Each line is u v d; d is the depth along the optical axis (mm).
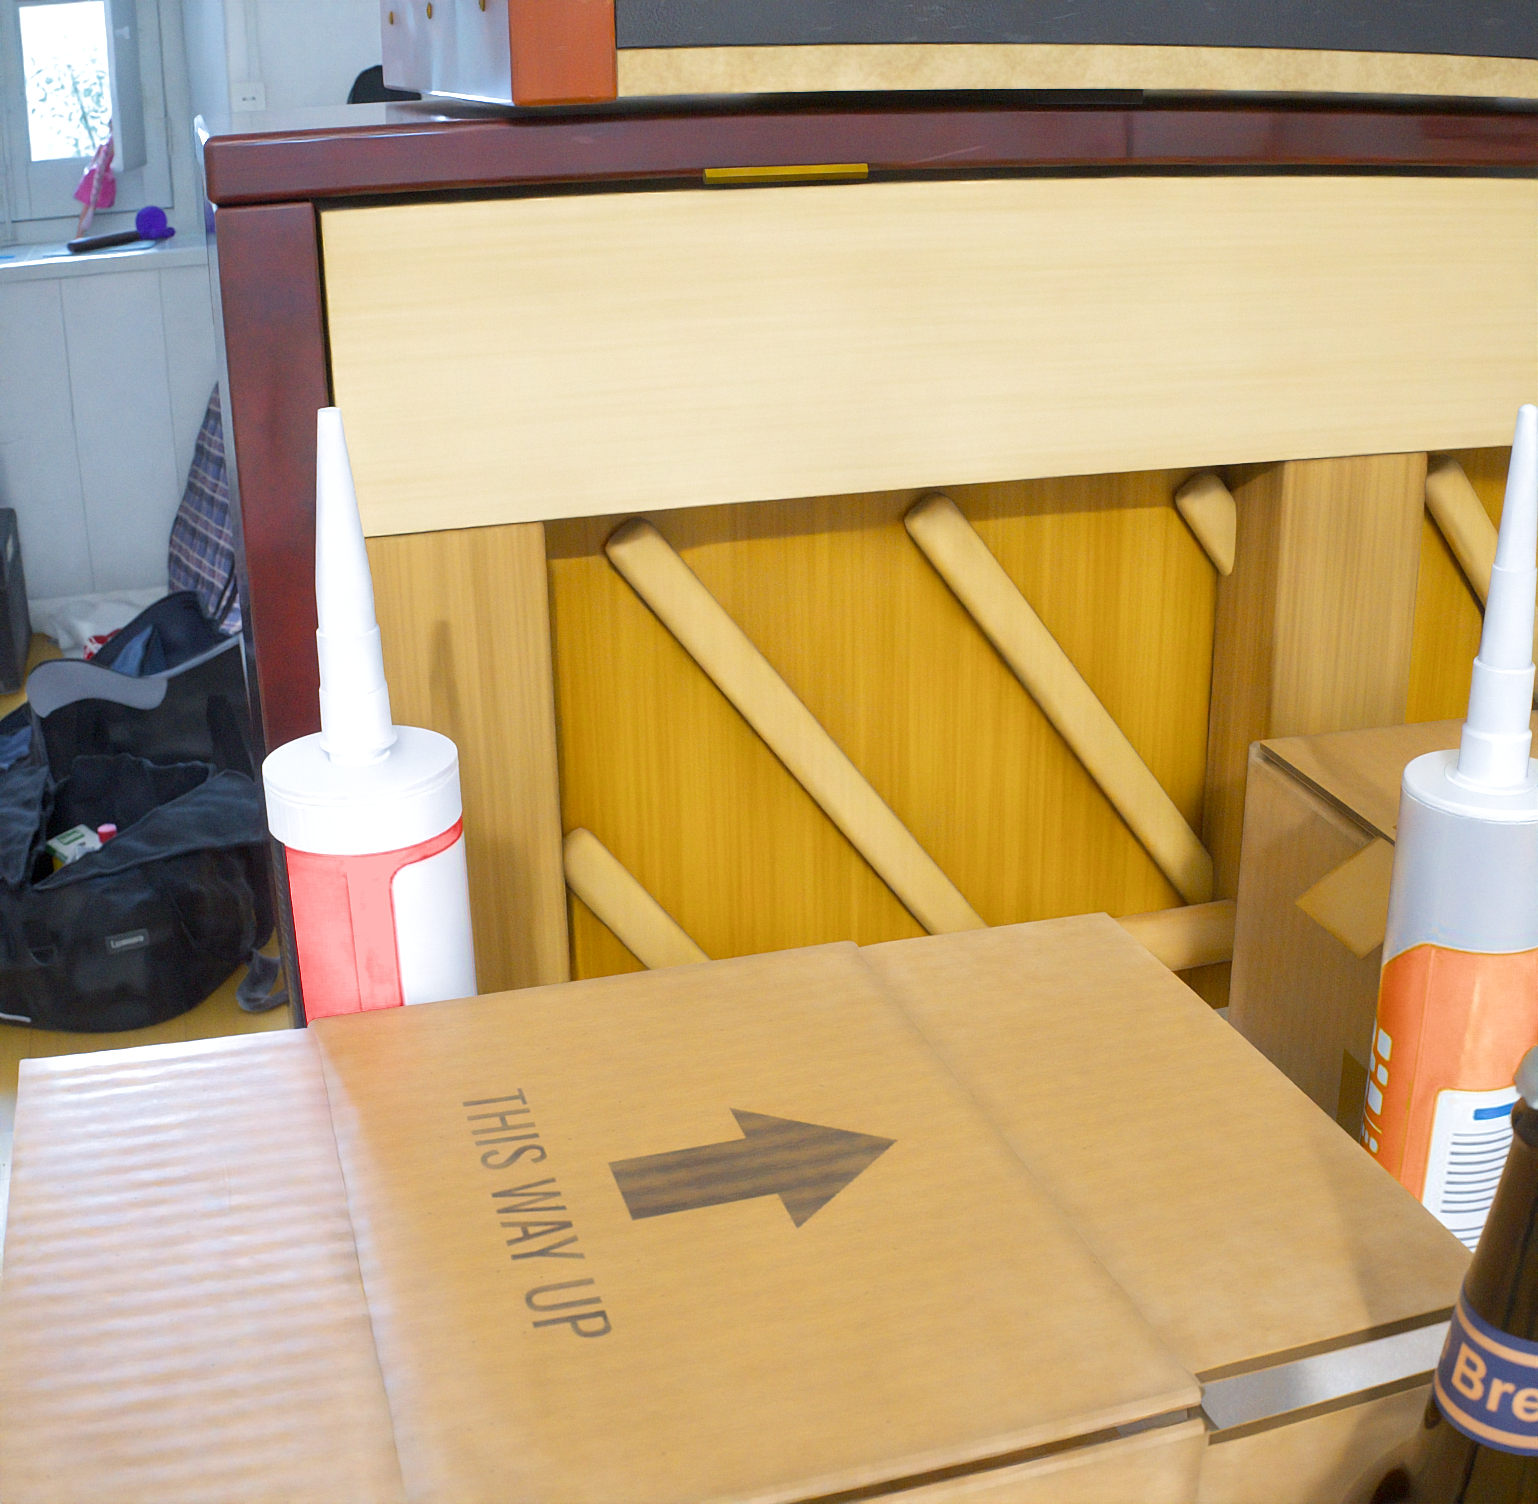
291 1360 353
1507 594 505
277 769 487
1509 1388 296
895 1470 326
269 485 670
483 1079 452
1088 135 714
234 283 643
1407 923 535
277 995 2406
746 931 852
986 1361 351
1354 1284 369
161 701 2735
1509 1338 295
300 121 707
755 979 496
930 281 718
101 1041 2327
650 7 634
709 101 757
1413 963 535
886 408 730
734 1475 324
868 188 699
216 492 3688
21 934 2304
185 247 3826
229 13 3682
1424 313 784
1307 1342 353
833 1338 359
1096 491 830
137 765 2617
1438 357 793
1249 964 750
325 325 676
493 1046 466
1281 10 699
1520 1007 529
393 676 709
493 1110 439
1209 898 898
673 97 816
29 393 3802
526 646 720
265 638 688
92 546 3944
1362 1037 667
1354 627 825
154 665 2976
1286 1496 354
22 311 3744
